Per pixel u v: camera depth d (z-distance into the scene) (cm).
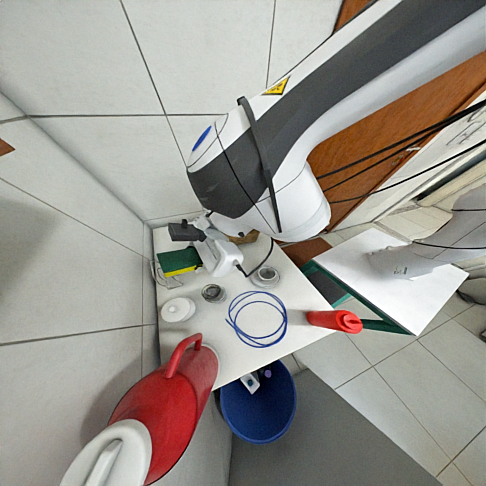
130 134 37.1
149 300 42.3
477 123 77.8
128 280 37.3
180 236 21.6
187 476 28.7
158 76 30.4
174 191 55.7
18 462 12.8
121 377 24.8
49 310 19.5
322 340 94.1
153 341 36.3
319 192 12.7
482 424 70.8
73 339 20.6
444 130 75.2
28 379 15.3
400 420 71.2
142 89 31.3
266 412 55.4
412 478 29.4
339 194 98.8
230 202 9.6
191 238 23.1
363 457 35.4
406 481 29.3
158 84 31.4
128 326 30.9
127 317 31.7
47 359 17.3
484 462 63.3
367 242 62.1
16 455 12.9
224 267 23.4
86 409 18.7
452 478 60.6
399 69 5.3
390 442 36.4
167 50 28.0
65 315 20.9
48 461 14.3
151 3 23.7
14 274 17.8
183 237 22.0
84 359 20.8
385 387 79.3
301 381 73.8
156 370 20.3
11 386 14.2
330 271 51.5
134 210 57.4
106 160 40.3
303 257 141.9
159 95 32.8
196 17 26.0
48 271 21.3
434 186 210.5
